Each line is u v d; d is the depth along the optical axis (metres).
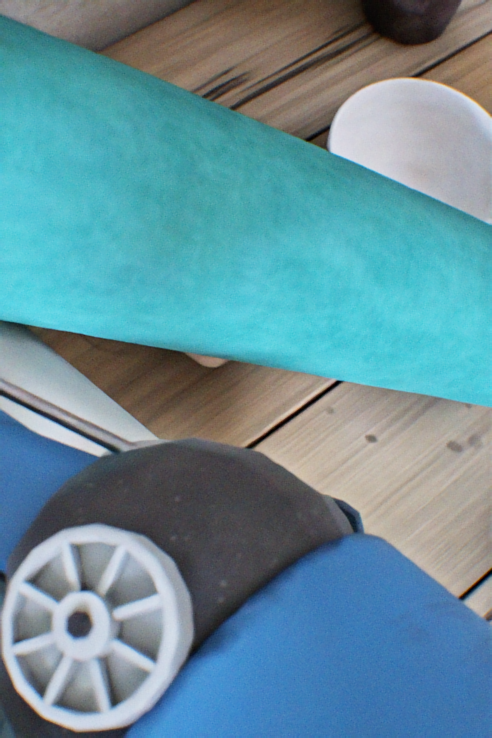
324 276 0.352
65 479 0.088
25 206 0.264
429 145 0.600
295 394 0.552
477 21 0.677
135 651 0.068
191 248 0.307
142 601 0.069
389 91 0.570
